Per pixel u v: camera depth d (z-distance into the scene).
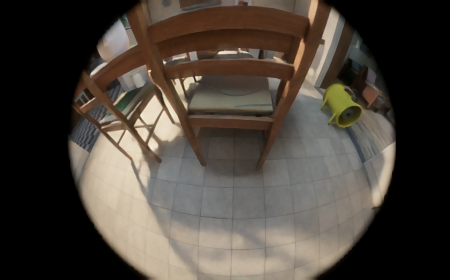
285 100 0.287
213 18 0.127
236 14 0.120
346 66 1.876
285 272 0.277
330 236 0.357
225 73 0.244
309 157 0.743
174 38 0.302
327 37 0.808
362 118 1.067
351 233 0.302
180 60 0.963
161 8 1.118
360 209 0.388
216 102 0.417
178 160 0.758
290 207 0.543
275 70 0.222
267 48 0.349
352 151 0.730
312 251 0.329
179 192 0.617
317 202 0.530
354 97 0.603
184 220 0.511
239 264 0.349
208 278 0.280
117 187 0.572
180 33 0.147
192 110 0.413
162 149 0.814
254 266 0.335
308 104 1.159
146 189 0.606
